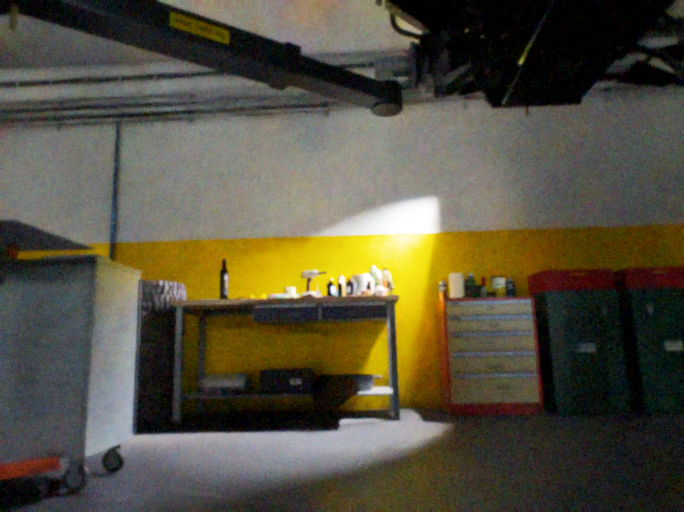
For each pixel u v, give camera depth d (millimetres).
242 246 4547
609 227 4420
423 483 1985
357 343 4356
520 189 4514
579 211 4456
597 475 2044
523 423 3363
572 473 2083
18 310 2049
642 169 4492
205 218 4607
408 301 4395
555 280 3844
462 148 4603
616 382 3682
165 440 3041
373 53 4800
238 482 2062
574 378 3698
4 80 4936
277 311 3823
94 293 2047
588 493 1809
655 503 1683
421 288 4409
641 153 4517
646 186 4465
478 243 4451
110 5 1252
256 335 4408
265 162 4669
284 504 1762
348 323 4388
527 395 3743
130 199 4671
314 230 4540
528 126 4608
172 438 3103
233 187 4643
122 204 4666
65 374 1997
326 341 4371
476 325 3845
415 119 4670
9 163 4787
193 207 4629
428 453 2520
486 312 3858
